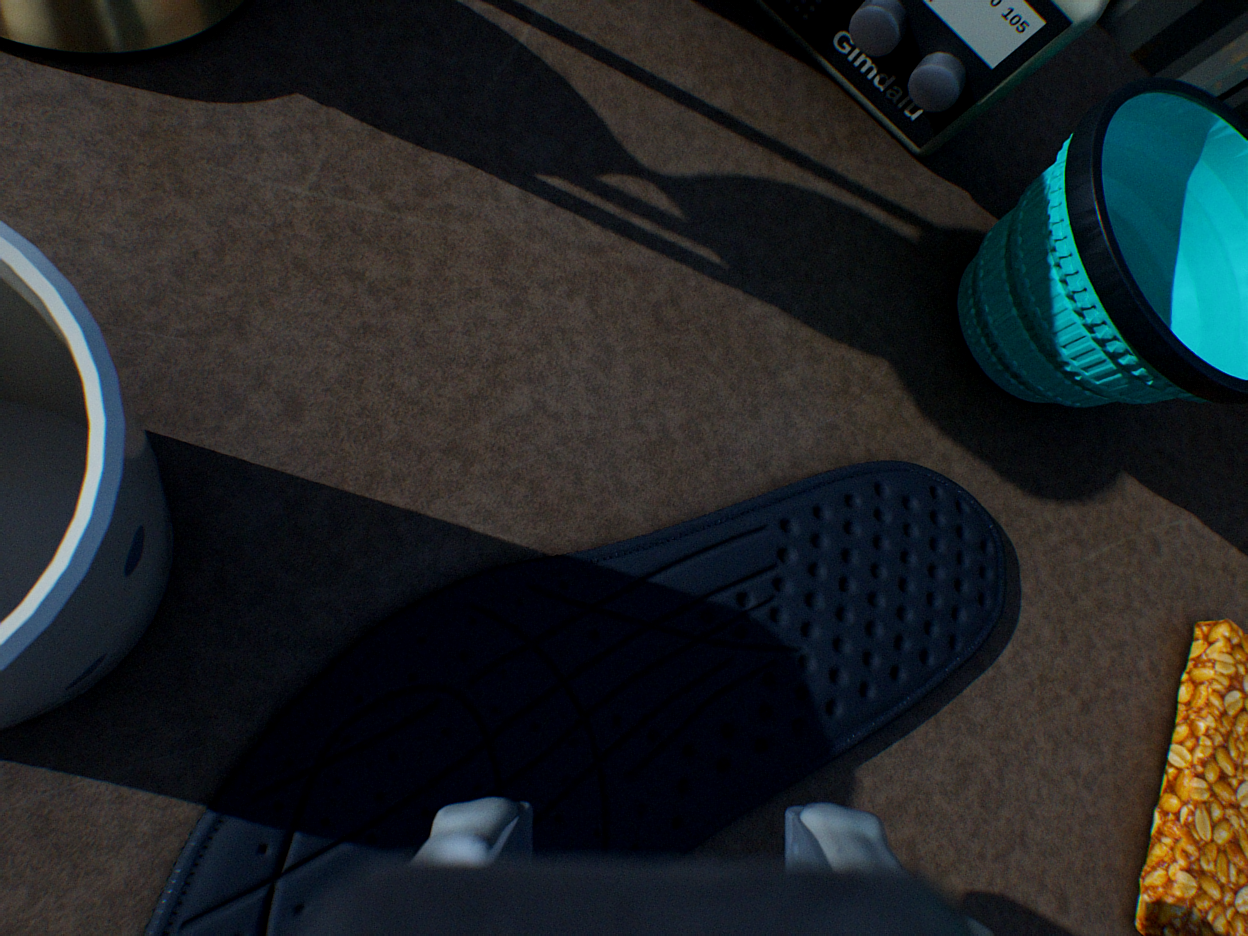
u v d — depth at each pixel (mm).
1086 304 253
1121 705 305
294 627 206
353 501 218
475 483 232
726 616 243
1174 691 318
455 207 249
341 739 198
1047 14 262
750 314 282
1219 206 299
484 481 233
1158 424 350
